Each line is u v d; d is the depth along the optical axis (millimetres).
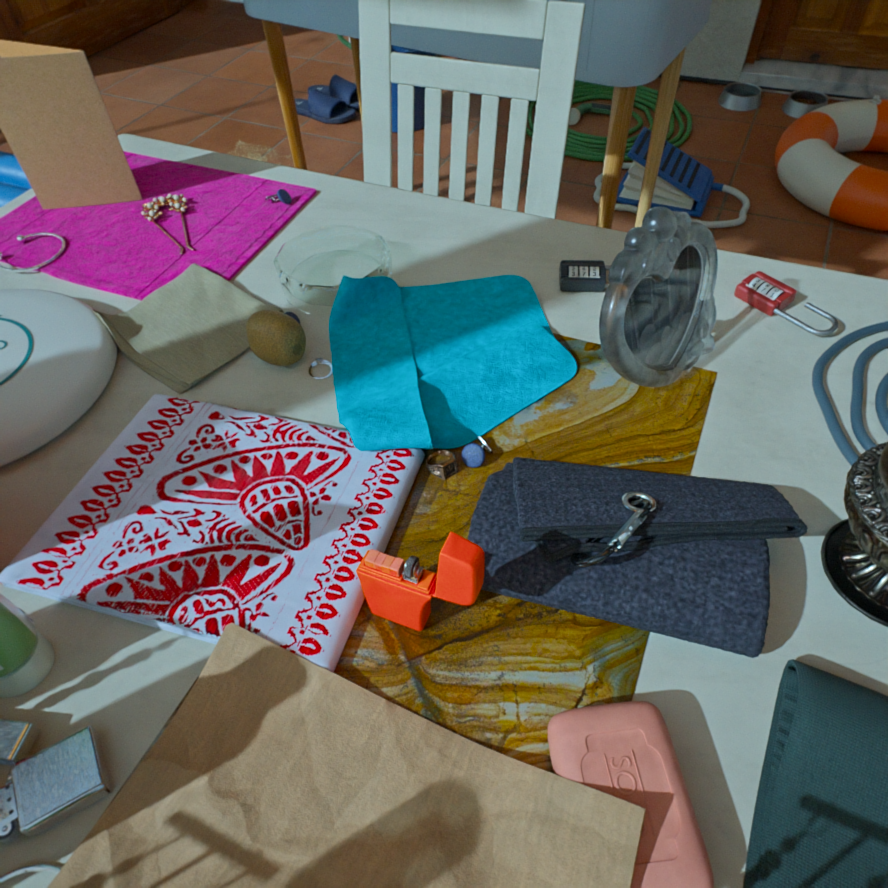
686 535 430
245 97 2740
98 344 593
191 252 716
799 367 581
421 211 765
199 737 392
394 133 2502
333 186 807
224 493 491
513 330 604
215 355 606
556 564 424
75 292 682
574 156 2333
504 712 397
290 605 430
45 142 728
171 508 484
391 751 384
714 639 402
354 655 423
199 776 379
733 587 408
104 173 760
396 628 434
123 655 429
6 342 588
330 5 1428
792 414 546
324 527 469
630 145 2360
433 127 1082
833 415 533
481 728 392
